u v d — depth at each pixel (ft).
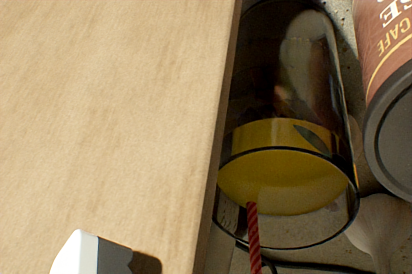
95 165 0.606
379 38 0.956
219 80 0.680
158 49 0.751
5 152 0.650
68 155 0.626
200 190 0.554
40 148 0.644
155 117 0.648
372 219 1.552
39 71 0.764
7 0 0.943
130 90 0.695
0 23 0.886
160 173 0.580
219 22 0.773
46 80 0.744
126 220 0.541
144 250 0.511
